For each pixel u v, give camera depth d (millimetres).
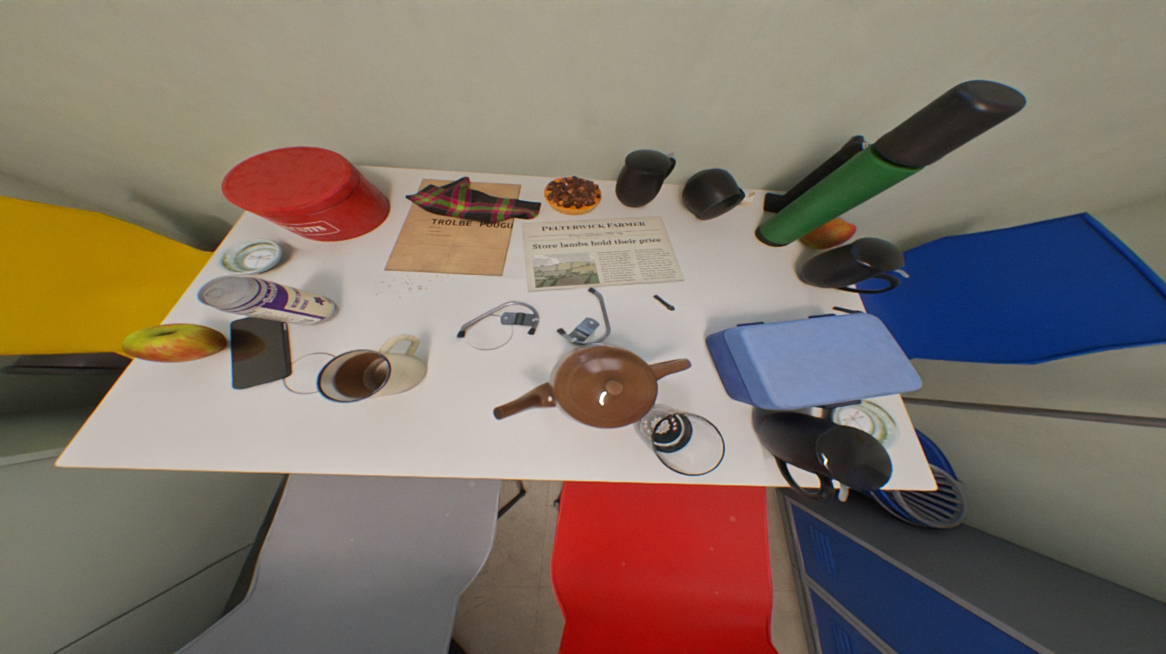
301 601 423
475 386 356
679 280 434
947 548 632
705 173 428
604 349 279
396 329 383
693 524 527
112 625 485
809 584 774
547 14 292
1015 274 518
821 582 741
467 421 339
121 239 554
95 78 380
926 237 712
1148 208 539
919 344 629
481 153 488
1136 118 379
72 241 507
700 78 349
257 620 394
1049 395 633
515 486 903
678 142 448
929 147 264
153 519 524
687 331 402
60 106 427
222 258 395
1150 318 398
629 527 522
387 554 485
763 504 524
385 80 368
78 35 329
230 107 417
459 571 461
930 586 528
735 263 458
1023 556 613
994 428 709
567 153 480
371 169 508
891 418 344
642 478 322
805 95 365
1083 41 297
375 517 511
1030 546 641
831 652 700
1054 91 348
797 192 469
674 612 457
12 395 626
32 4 301
